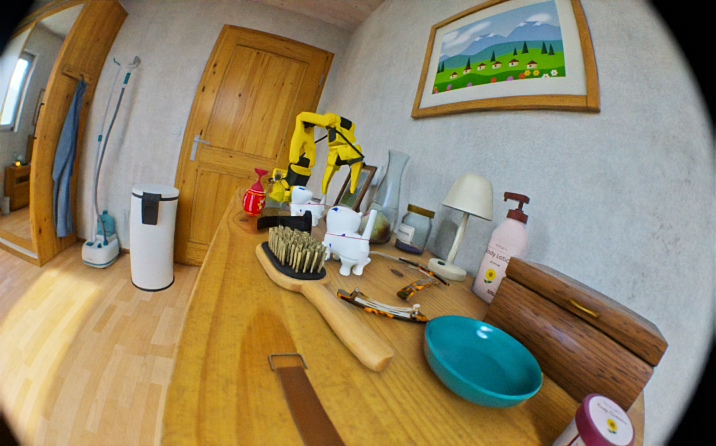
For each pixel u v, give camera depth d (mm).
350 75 1474
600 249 234
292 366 127
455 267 425
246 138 1690
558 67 274
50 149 687
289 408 98
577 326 137
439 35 635
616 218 208
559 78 279
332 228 318
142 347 840
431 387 135
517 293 212
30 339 319
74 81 676
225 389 97
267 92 1629
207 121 1529
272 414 92
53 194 833
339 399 114
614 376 80
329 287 255
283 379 115
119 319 907
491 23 419
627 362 72
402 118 837
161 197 1186
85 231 1310
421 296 296
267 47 1490
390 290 291
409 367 154
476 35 479
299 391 110
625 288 177
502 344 176
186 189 1622
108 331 785
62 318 610
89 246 1113
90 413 347
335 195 1332
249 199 431
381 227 481
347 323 169
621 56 121
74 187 1130
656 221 128
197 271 1774
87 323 725
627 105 153
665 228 109
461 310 279
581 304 132
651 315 115
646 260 145
